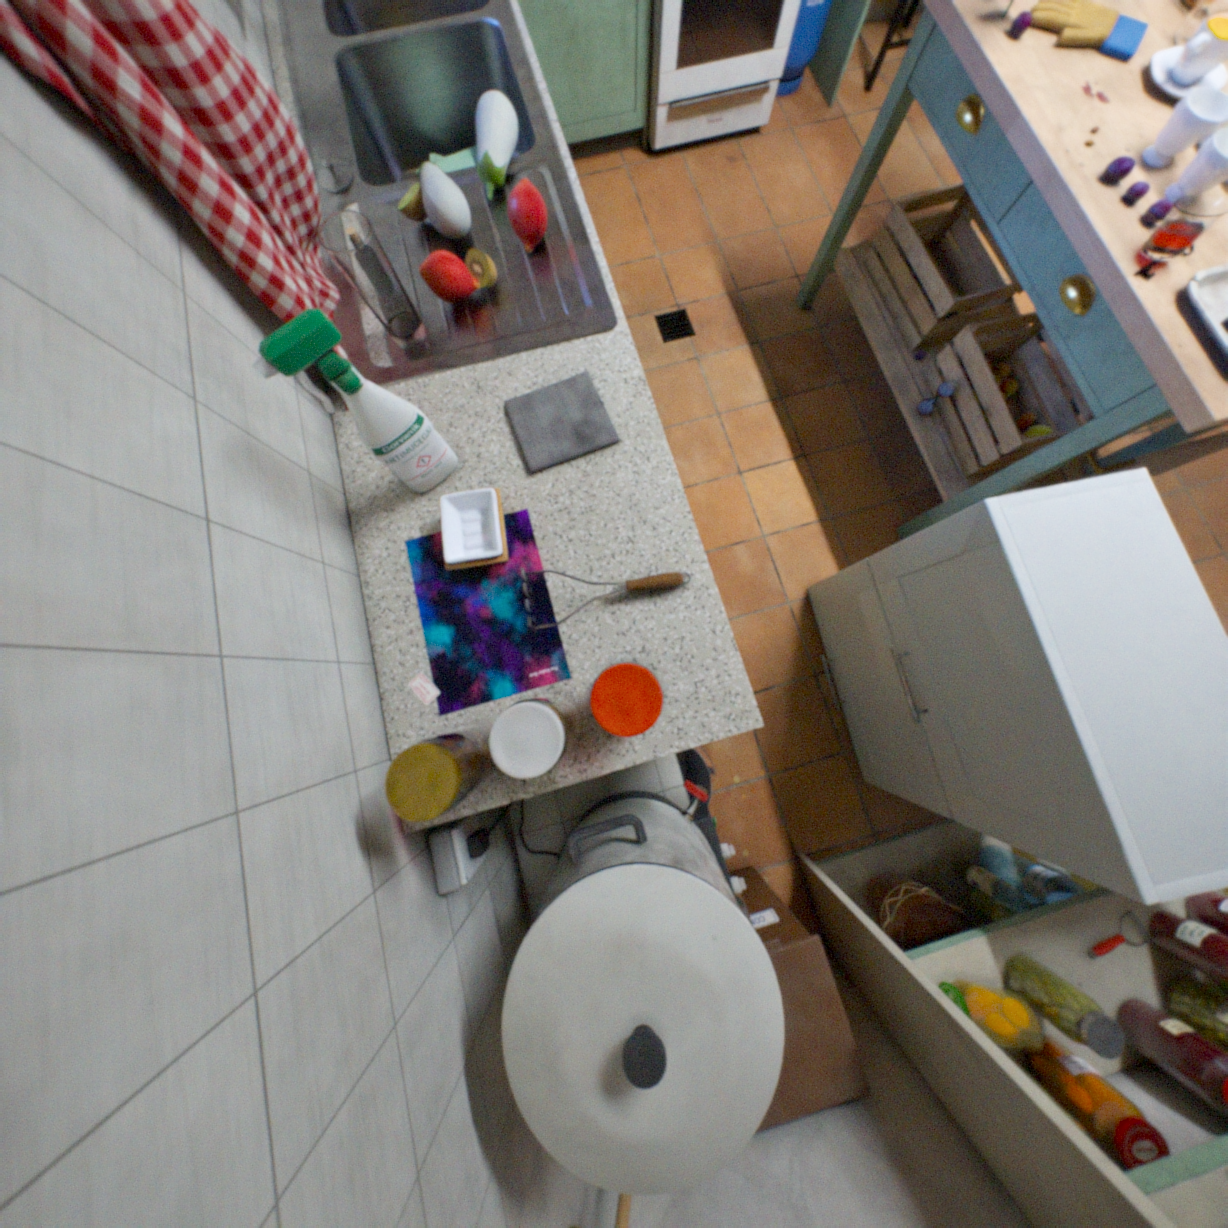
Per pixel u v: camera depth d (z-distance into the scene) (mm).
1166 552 731
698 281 1759
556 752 424
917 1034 841
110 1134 225
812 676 1442
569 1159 449
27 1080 204
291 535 493
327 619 514
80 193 357
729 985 469
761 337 1705
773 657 1455
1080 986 814
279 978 336
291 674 435
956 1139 762
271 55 806
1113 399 851
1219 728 674
